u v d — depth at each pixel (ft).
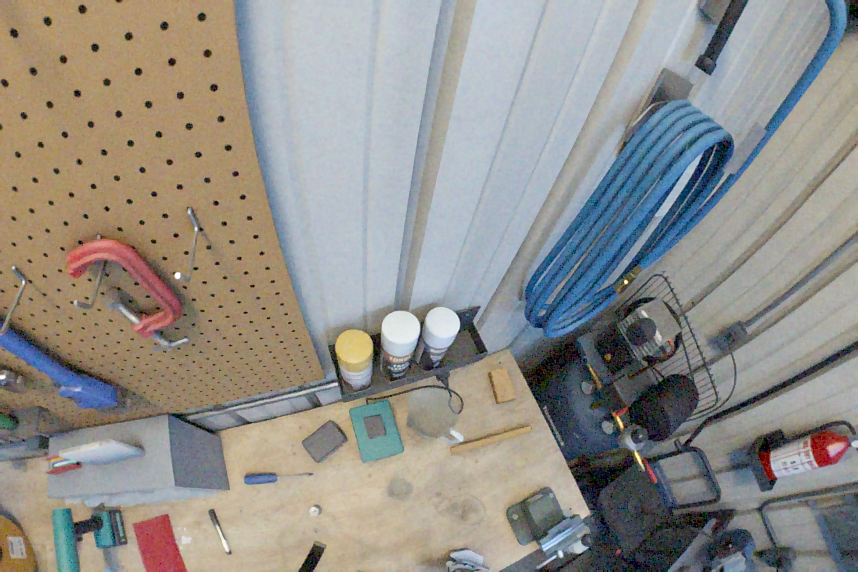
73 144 0.422
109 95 0.404
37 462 1.595
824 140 1.253
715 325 2.784
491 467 2.755
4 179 0.345
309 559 1.955
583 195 1.578
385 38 0.659
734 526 2.291
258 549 1.958
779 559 1.509
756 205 2.084
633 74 0.966
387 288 1.624
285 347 1.564
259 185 0.792
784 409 1.923
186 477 1.611
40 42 0.235
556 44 0.797
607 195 1.307
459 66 0.798
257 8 0.480
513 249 1.776
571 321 2.376
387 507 2.413
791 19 0.742
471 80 0.842
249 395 1.907
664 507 3.290
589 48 0.836
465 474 2.688
